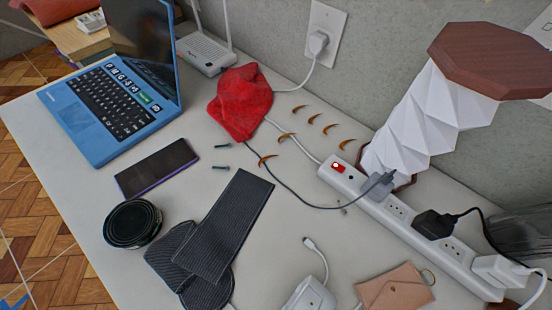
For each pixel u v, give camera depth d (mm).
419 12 323
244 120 507
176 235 379
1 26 1668
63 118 497
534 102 300
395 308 324
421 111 279
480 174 420
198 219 399
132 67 583
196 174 447
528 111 312
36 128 499
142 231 358
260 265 362
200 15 715
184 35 706
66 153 466
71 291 961
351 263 366
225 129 489
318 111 545
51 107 514
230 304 330
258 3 518
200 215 403
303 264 364
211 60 601
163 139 491
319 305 268
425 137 303
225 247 367
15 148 1338
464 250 349
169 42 414
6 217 1121
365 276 357
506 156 369
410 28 344
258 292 342
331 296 285
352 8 383
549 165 336
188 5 725
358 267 363
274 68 634
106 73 580
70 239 1072
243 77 520
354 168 424
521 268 279
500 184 407
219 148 481
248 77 543
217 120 497
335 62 479
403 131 319
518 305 327
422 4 315
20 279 980
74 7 677
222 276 333
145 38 466
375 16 366
